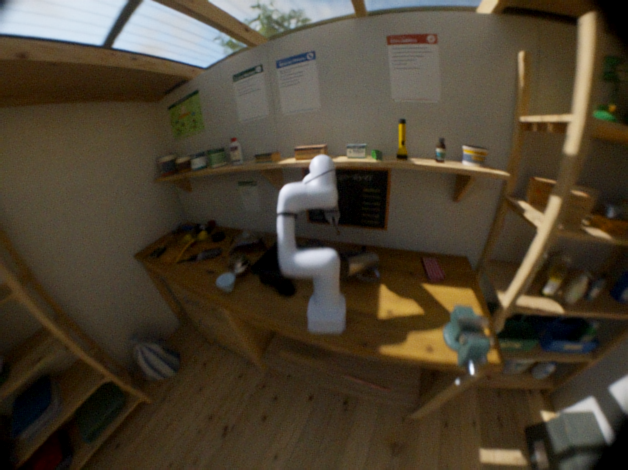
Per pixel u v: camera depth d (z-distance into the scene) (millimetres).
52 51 276
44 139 533
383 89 654
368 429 794
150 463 553
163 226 1442
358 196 928
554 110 355
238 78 853
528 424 471
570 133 226
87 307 844
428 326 543
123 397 786
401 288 726
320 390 1074
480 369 381
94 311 887
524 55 311
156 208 1362
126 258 1143
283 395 1059
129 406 766
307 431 831
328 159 549
